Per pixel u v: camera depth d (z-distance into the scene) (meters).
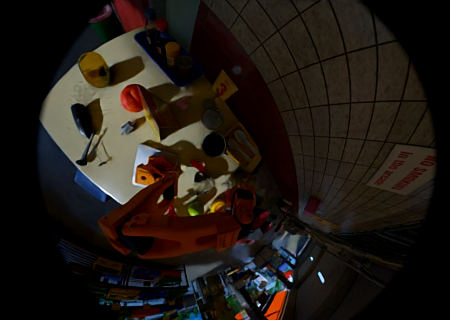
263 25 0.068
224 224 0.079
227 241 0.076
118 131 0.132
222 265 1.677
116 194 0.137
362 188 0.138
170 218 0.064
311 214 0.401
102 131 0.096
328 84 0.094
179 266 0.896
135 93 0.107
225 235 0.073
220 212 0.099
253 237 0.682
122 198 0.151
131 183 0.174
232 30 0.098
